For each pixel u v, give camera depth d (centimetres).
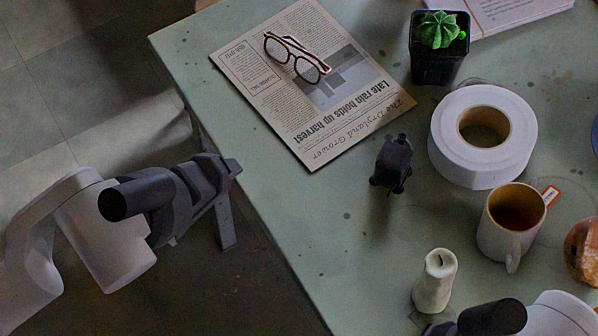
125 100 242.7
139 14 254.0
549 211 135.5
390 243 136.1
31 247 93.1
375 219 138.0
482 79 145.9
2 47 254.3
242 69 151.2
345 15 154.0
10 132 242.4
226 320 214.2
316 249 137.0
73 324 217.9
